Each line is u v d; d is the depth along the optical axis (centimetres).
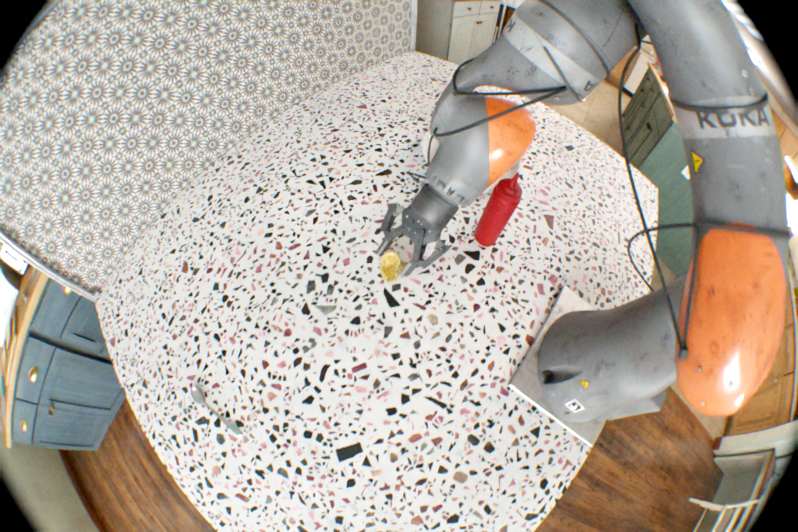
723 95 5.2
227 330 50.8
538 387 44.6
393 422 44.3
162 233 61.5
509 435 42.5
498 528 34.2
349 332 51.1
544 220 61.7
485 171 38.2
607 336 31.9
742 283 8.0
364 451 42.0
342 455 41.6
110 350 46.7
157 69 36.5
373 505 37.5
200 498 34.8
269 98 72.9
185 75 44.6
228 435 41.8
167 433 40.2
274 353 49.2
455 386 46.8
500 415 44.2
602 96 237.3
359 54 86.3
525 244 58.8
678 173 90.9
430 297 53.8
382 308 53.0
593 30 14.0
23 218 19.0
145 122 43.7
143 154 48.9
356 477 39.9
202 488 36.0
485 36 191.8
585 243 59.2
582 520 75.9
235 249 58.7
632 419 96.6
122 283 55.0
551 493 36.3
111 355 46.1
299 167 68.9
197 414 43.0
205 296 53.8
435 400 45.8
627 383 26.8
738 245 8.4
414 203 45.8
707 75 5.6
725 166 8.3
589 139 78.6
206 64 47.3
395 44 94.7
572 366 38.1
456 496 38.0
